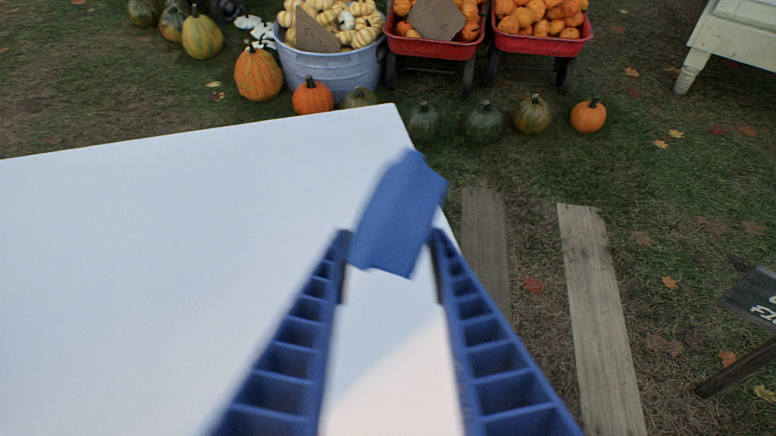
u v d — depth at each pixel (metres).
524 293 1.525
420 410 0.494
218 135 0.804
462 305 0.127
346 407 0.496
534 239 1.656
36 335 0.549
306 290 0.135
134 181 0.727
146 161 0.759
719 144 2.043
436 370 0.524
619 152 1.997
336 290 0.137
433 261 0.147
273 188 0.718
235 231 0.660
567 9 2.025
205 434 0.088
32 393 0.503
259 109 2.183
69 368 0.522
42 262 0.621
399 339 0.550
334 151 0.776
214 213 0.682
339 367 0.526
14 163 0.755
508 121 2.122
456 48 1.969
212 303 0.581
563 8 2.044
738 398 1.284
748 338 1.412
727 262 1.609
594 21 2.821
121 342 0.545
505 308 1.484
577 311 1.477
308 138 0.799
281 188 0.718
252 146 0.785
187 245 0.642
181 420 0.486
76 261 0.623
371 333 0.555
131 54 2.540
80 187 0.718
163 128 2.098
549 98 2.269
